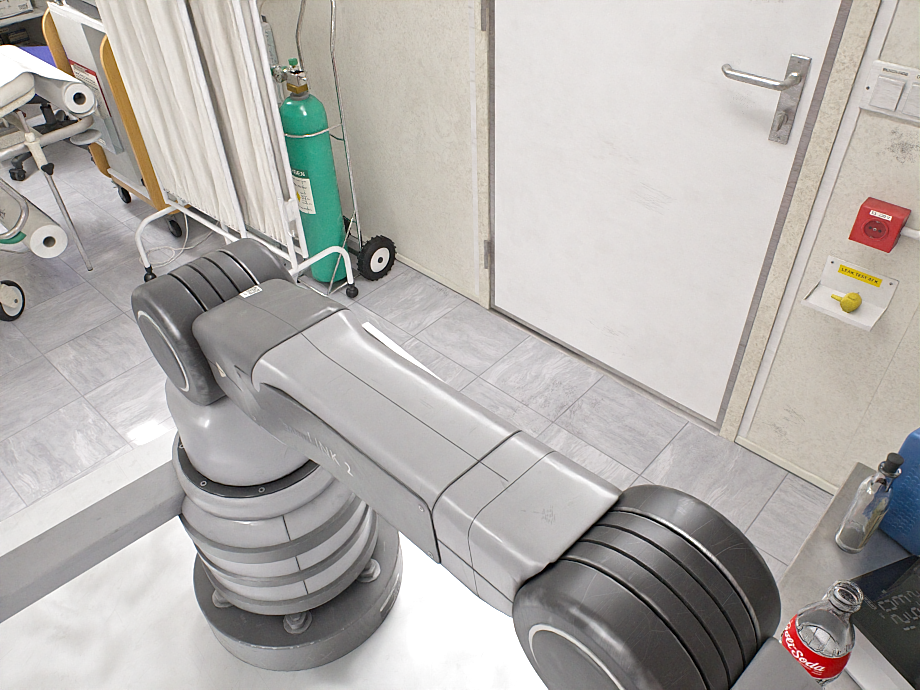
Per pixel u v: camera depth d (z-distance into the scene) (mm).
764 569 271
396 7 2149
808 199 1563
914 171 1401
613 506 300
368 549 665
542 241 2222
